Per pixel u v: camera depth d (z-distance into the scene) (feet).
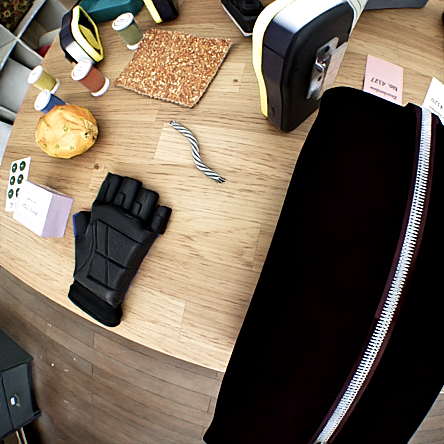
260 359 0.297
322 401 0.272
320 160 0.317
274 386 0.282
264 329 0.305
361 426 0.255
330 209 0.302
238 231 0.720
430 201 0.292
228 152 0.752
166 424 3.479
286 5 0.326
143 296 0.743
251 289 0.695
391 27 0.715
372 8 0.717
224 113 0.770
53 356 3.991
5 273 4.456
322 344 0.278
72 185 0.838
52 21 4.149
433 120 0.303
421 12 0.699
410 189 0.301
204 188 0.750
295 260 0.307
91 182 0.823
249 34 0.762
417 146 0.305
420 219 0.294
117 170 0.809
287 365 0.283
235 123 0.760
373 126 0.300
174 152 0.780
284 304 0.301
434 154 0.299
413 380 0.247
